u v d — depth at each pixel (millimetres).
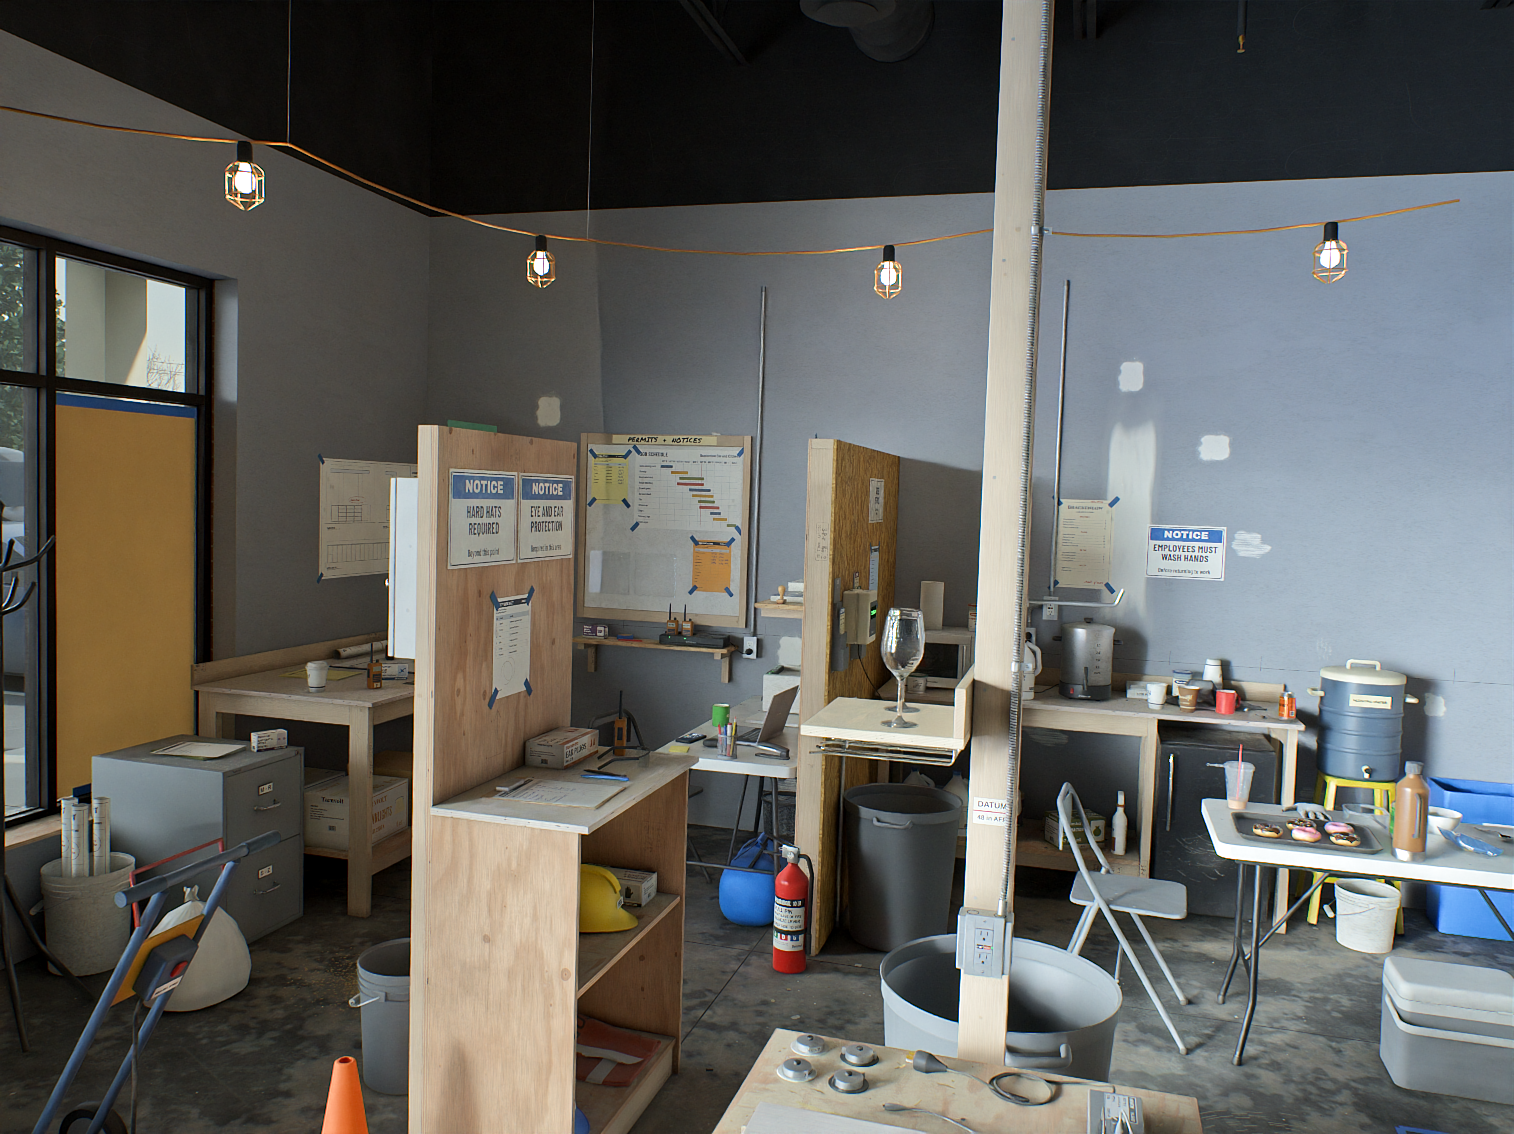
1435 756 5246
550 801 2949
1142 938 4828
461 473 2936
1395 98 5167
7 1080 3401
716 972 4350
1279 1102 3514
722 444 6127
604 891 3240
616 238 6272
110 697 4799
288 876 4679
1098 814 5333
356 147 5918
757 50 5998
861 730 2114
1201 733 5283
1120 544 5597
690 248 6154
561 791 3050
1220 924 5019
